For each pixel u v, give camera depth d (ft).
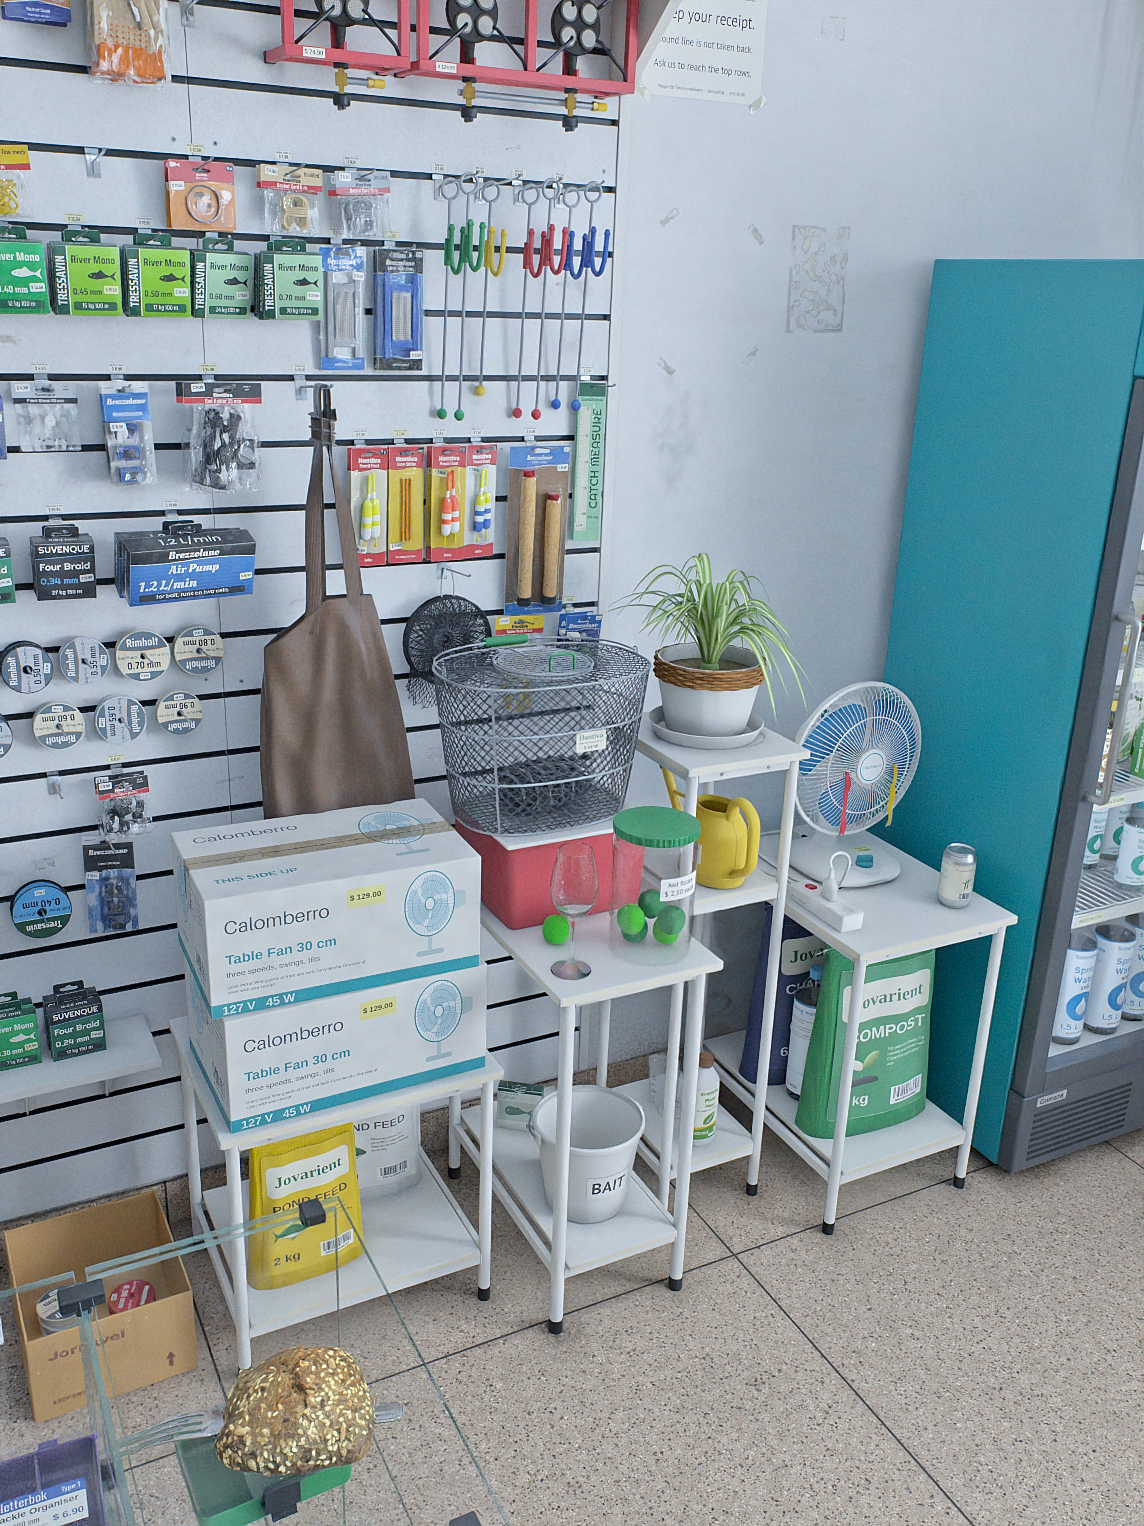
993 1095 9.475
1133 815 10.307
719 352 8.660
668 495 8.828
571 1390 7.609
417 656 8.138
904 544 9.569
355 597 7.478
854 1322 8.187
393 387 7.670
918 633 9.556
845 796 8.908
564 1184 7.645
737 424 8.899
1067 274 7.998
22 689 7.065
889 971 8.929
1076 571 8.216
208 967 6.713
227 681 7.773
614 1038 10.149
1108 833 10.034
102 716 7.398
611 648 9.006
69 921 7.799
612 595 8.875
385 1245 8.117
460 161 7.436
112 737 7.452
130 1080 8.310
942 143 8.936
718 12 7.919
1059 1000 9.712
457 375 7.868
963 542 9.044
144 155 6.743
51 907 7.568
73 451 6.992
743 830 8.277
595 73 7.630
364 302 7.439
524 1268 8.528
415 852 7.225
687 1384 7.680
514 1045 9.645
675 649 8.469
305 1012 7.007
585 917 8.047
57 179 6.563
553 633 8.684
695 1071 7.842
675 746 8.148
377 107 7.143
